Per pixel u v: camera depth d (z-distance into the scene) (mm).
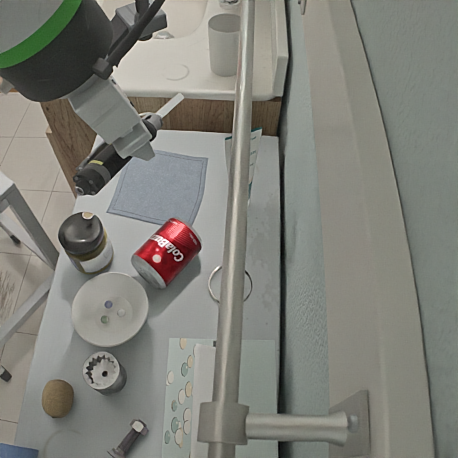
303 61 572
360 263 200
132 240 654
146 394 530
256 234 662
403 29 204
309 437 182
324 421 184
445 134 159
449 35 153
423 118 181
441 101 163
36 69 283
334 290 247
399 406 150
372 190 206
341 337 223
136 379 540
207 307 597
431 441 142
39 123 1912
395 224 195
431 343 160
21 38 253
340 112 257
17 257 1527
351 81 252
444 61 159
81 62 299
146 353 559
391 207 200
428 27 173
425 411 148
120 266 630
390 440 143
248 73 317
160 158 744
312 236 445
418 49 185
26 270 1498
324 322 358
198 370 470
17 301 1431
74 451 486
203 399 456
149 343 567
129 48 306
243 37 345
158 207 687
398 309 172
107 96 342
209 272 626
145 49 826
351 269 215
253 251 646
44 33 260
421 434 144
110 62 309
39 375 538
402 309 172
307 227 479
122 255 640
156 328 579
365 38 274
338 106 263
